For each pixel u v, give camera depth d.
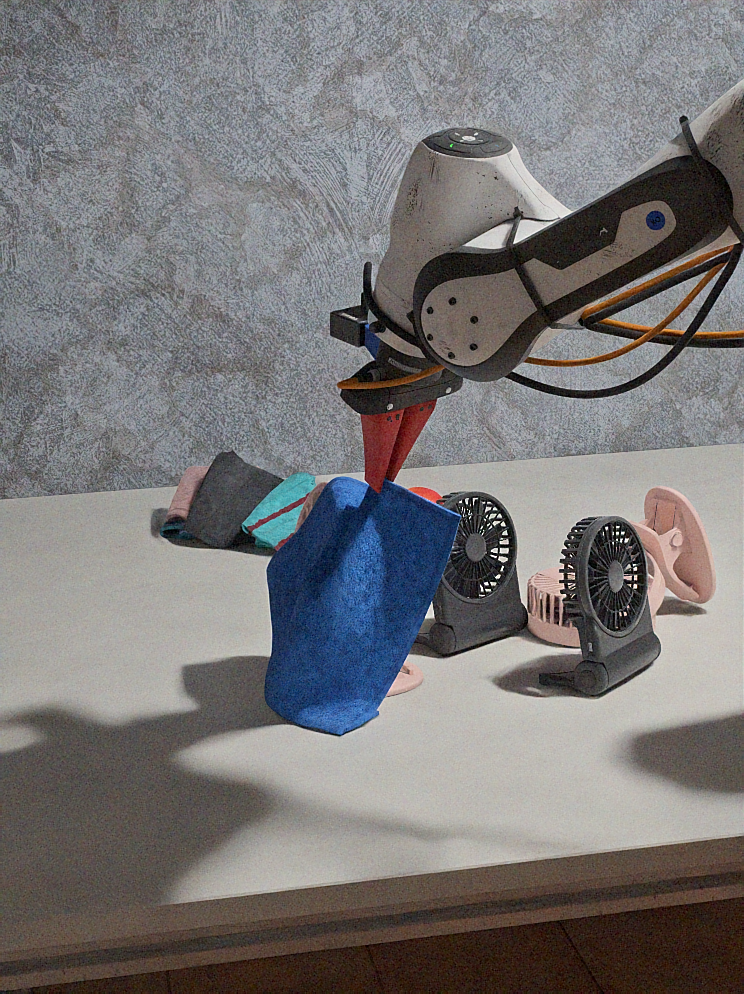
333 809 1.212
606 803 1.204
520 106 2.290
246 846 1.155
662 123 2.335
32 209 2.201
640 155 2.340
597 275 1.032
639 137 2.333
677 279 1.118
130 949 1.098
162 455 2.317
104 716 1.423
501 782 1.249
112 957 1.094
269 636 1.628
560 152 2.317
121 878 1.113
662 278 1.130
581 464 2.372
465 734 1.349
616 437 2.440
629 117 2.323
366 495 1.372
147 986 2.604
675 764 1.271
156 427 2.306
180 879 1.108
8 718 1.427
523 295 1.059
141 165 2.214
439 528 1.362
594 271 1.031
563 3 2.266
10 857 1.152
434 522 1.362
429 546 1.370
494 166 1.143
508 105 2.287
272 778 1.274
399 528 1.372
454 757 1.302
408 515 1.367
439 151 1.146
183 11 2.175
